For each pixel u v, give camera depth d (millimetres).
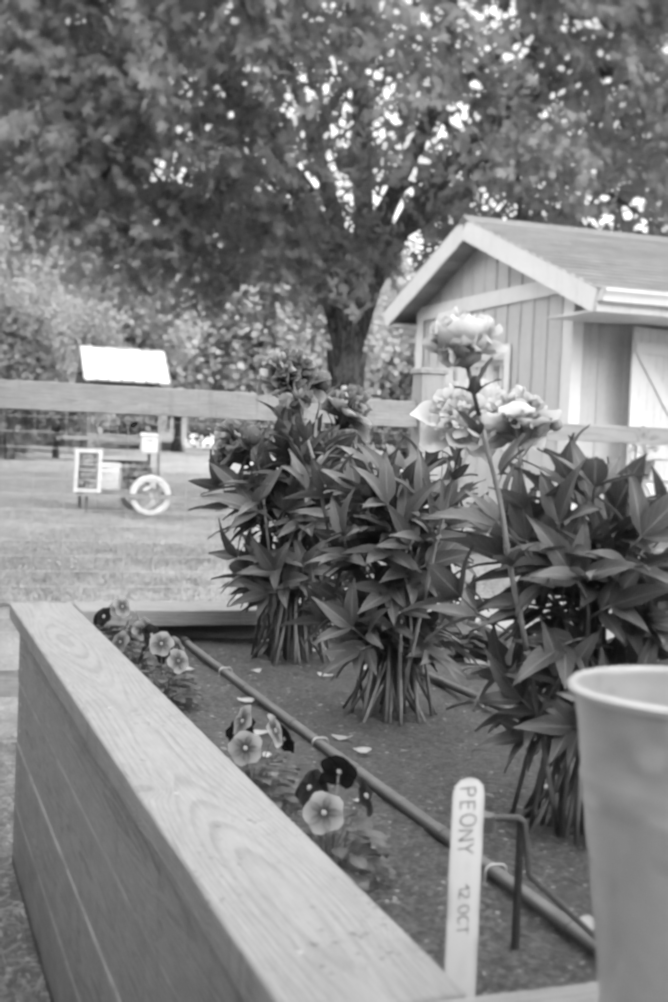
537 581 1480
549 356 10630
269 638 2790
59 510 15691
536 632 1562
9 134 15054
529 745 1619
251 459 2698
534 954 1187
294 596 2704
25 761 2715
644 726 741
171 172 15650
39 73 17270
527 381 10987
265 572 2611
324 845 1383
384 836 1370
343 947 995
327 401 2763
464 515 1547
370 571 2305
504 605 1634
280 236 17100
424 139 16372
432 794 1725
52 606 2868
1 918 2578
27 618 2669
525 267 10461
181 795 1398
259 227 17430
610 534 1546
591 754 780
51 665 2155
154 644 2196
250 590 2676
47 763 2353
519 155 15191
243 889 1114
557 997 918
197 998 1206
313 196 17275
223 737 1999
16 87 18441
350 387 2770
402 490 2156
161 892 1371
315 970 949
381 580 2075
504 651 1685
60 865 2139
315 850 1228
